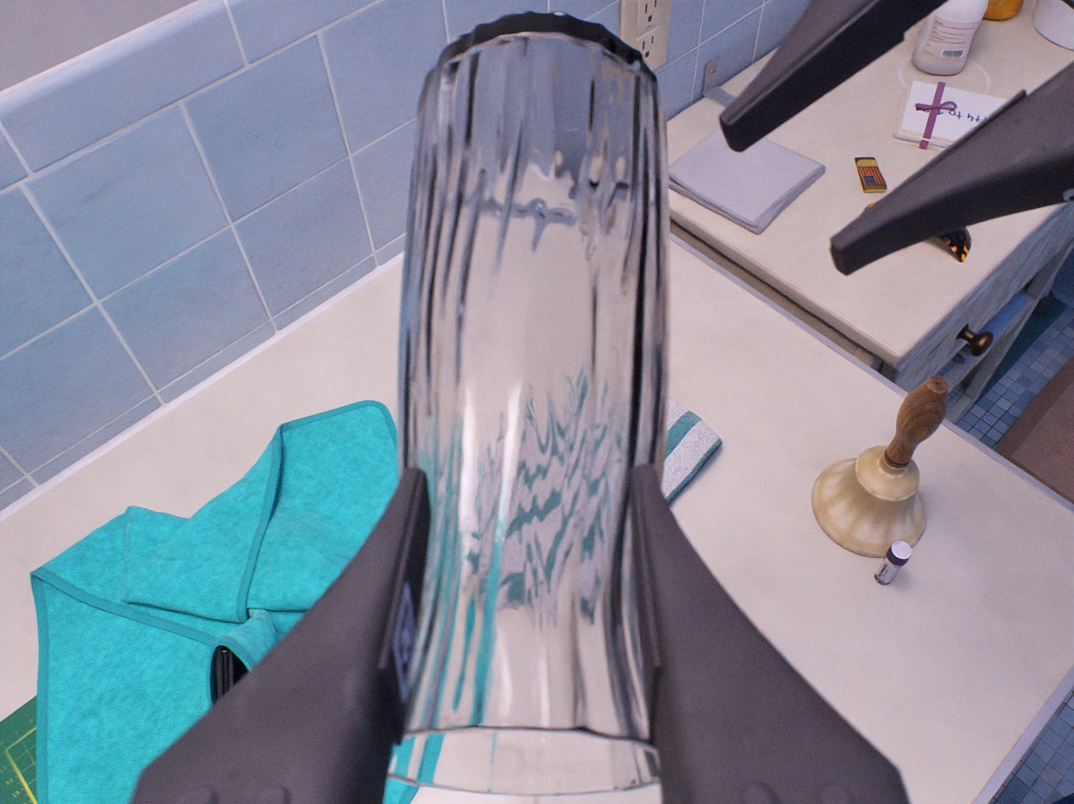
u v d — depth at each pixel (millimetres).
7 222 555
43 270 591
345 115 691
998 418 1730
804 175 939
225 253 688
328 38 639
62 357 641
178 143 605
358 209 760
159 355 703
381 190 766
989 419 1729
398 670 152
